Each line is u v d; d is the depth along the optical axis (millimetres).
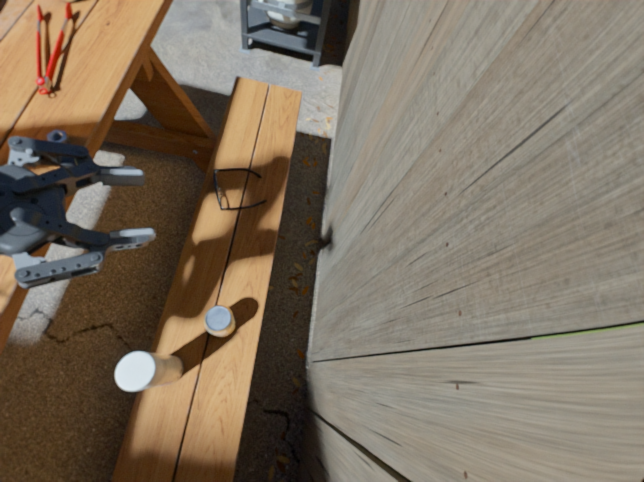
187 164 1467
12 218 249
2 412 988
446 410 320
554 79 253
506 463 236
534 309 234
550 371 214
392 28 818
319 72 1871
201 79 1682
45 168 569
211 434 723
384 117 738
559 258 221
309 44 1801
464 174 359
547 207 238
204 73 1702
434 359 357
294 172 1560
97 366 1093
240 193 979
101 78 668
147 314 1186
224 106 1640
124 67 690
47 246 544
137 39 729
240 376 779
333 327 891
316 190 1542
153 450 692
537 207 248
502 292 269
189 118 1006
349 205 963
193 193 1415
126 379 537
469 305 309
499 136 310
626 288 174
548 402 211
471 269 316
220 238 909
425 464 340
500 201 291
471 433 279
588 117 216
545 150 250
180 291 832
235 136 1060
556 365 211
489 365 272
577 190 216
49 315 1126
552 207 234
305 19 1652
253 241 924
